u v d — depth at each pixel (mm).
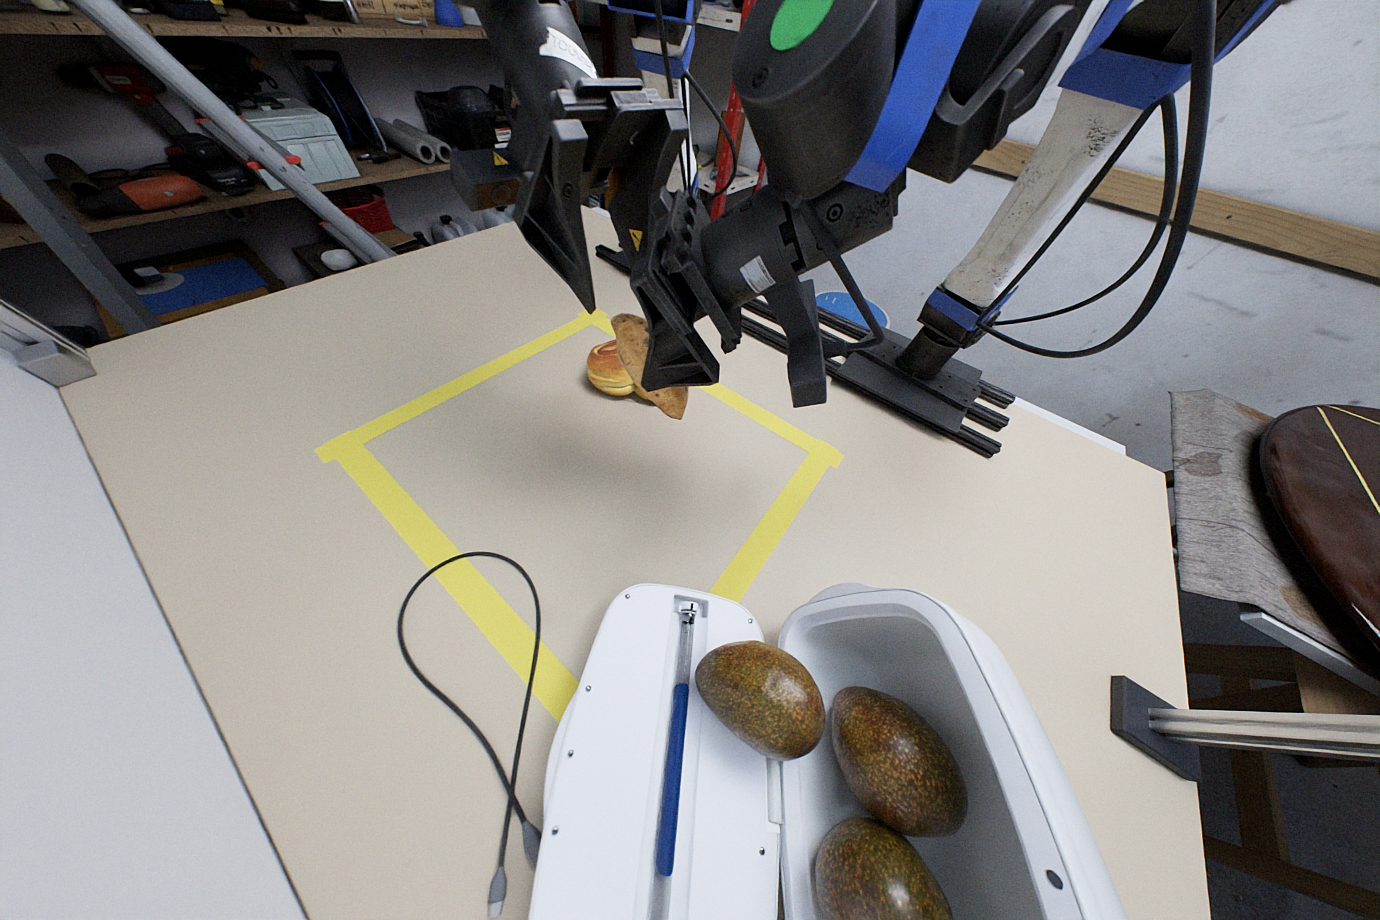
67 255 612
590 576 358
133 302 885
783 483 447
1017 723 170
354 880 231
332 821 245
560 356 552
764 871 232
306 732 271
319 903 224
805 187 163
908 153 153
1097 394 1222
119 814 192
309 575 336
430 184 1748
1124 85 250
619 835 223
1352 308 839
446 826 249
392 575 343
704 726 267
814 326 266
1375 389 881
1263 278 891
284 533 357
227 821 227
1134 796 292
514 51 207
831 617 286
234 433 420
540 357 547
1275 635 427
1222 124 811
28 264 1127
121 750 213
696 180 588
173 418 425
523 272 687
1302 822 916
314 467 403
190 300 1150
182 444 406
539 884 203
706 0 1212
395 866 236
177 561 333
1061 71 173
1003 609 376
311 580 334
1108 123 269
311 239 1557
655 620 300
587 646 322
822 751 278
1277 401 987
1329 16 683
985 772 225
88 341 1251
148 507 361
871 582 381
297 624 312
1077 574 408
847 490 449
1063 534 438
